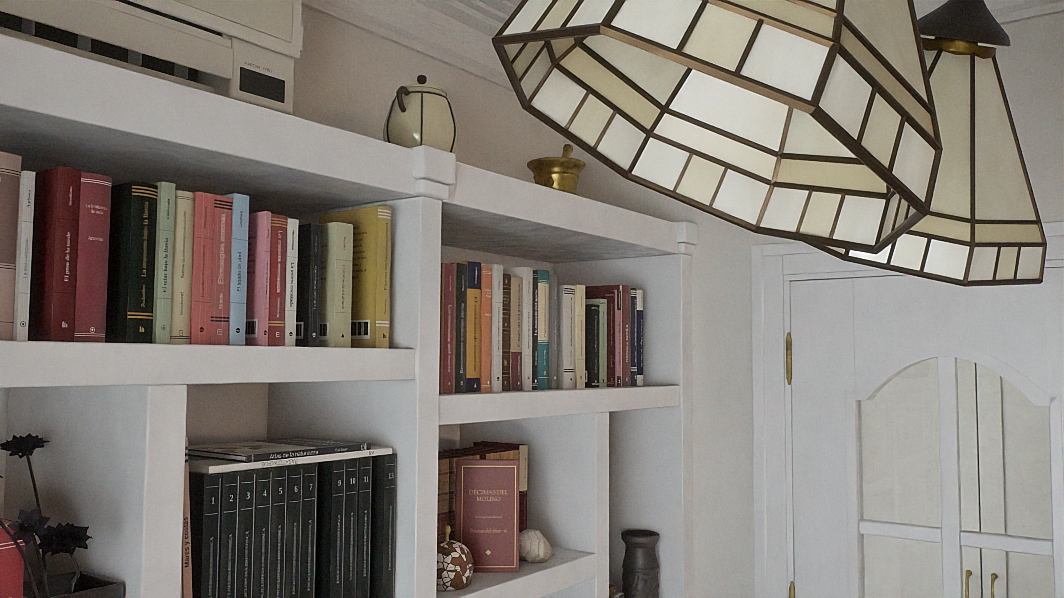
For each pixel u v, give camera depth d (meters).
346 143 1.203
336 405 1.397
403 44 1.796
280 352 1.102
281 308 1.143
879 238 0.415
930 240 0.590
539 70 0.441
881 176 0.320
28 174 0.894
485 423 1.857
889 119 0.323
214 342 1.063
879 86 0.315
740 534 1.925
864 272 1.795
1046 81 1.618
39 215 0.944
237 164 1.108
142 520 0.951
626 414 2.057
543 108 0.459
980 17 0.605
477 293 1.493
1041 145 1.617
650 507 2.005
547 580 1.542
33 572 1.097
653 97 0.480
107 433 1.007
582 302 1.755
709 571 1.963
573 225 1.651
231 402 1.448
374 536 1.286
